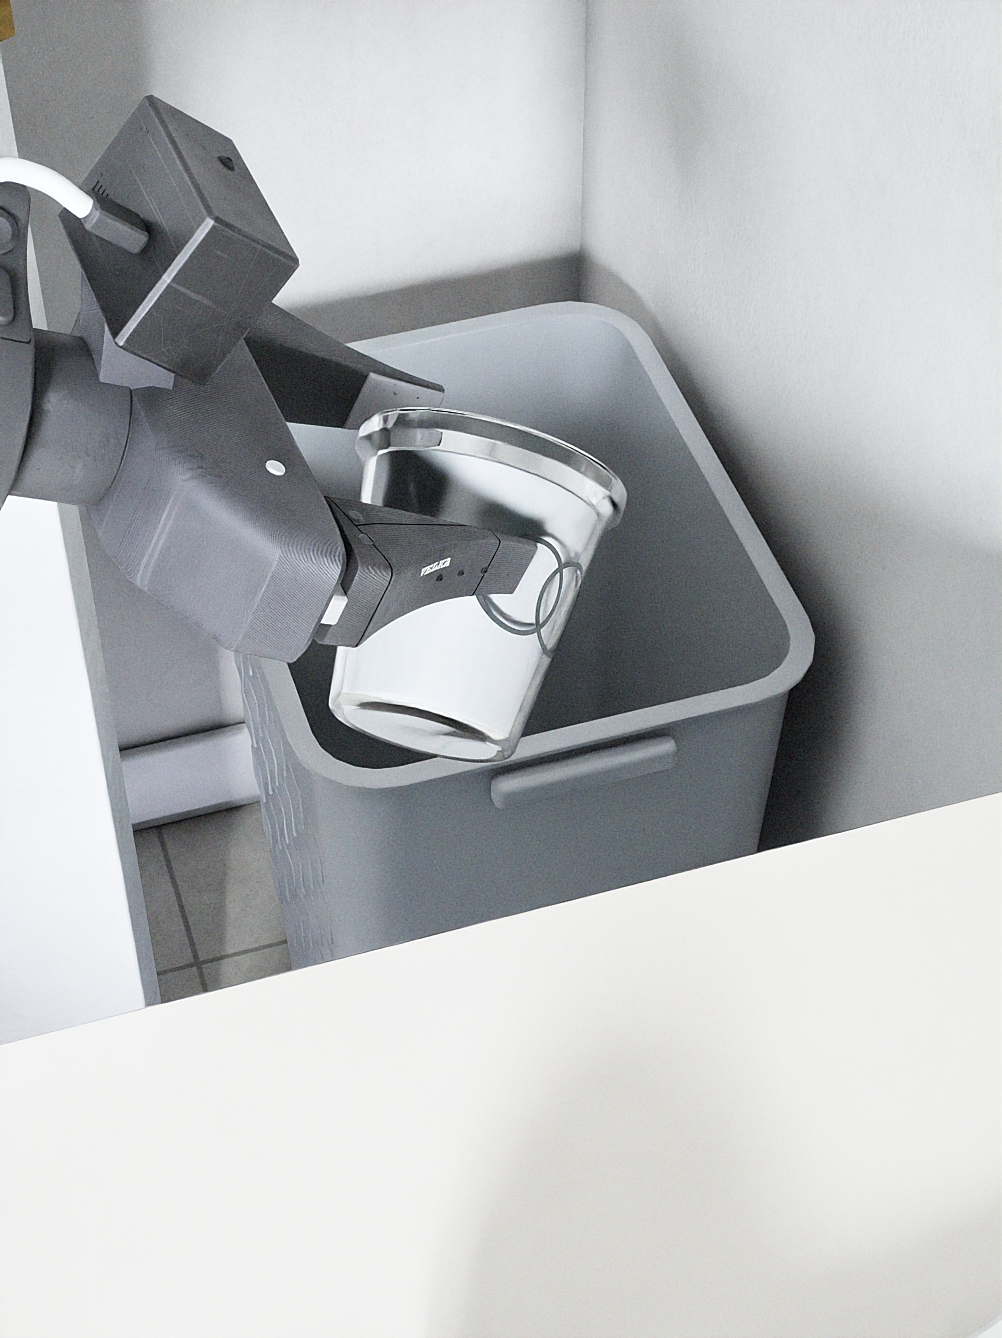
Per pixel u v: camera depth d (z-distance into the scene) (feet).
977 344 3.647
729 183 4.512
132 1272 2.414
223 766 6.306
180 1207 2.462
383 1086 2.558
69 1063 2.580
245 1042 2.597
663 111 4.778
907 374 3.921
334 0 4.910
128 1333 2.369
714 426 4.903
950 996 2.633
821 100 4.011
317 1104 2.544
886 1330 2.368
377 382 2.641
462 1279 2.406
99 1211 2.460
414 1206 2.462
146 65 4.884
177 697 6.139
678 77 4.651
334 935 4.651
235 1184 2.480
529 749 4.195
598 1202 2.464
